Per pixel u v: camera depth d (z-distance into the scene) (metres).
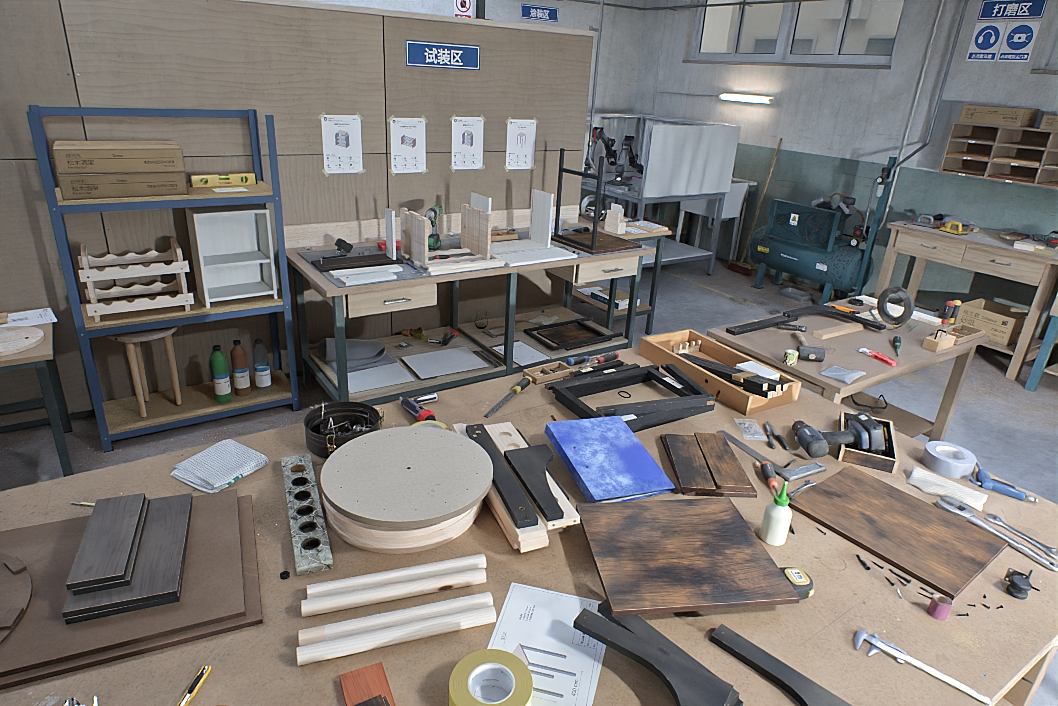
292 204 3.488
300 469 1.760
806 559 1.550
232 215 3.227
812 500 1.747
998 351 4.948
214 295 3.177
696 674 1.166
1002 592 1.482
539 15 6.691
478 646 1.264
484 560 1.447
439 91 3.714
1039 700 2.081
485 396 2.232
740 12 6.467
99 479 1.685
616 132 6.802
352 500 1.433
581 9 6.934
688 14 6.873
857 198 5.714
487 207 3.505
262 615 1.305
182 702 1.115
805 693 1.185
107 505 1.461
